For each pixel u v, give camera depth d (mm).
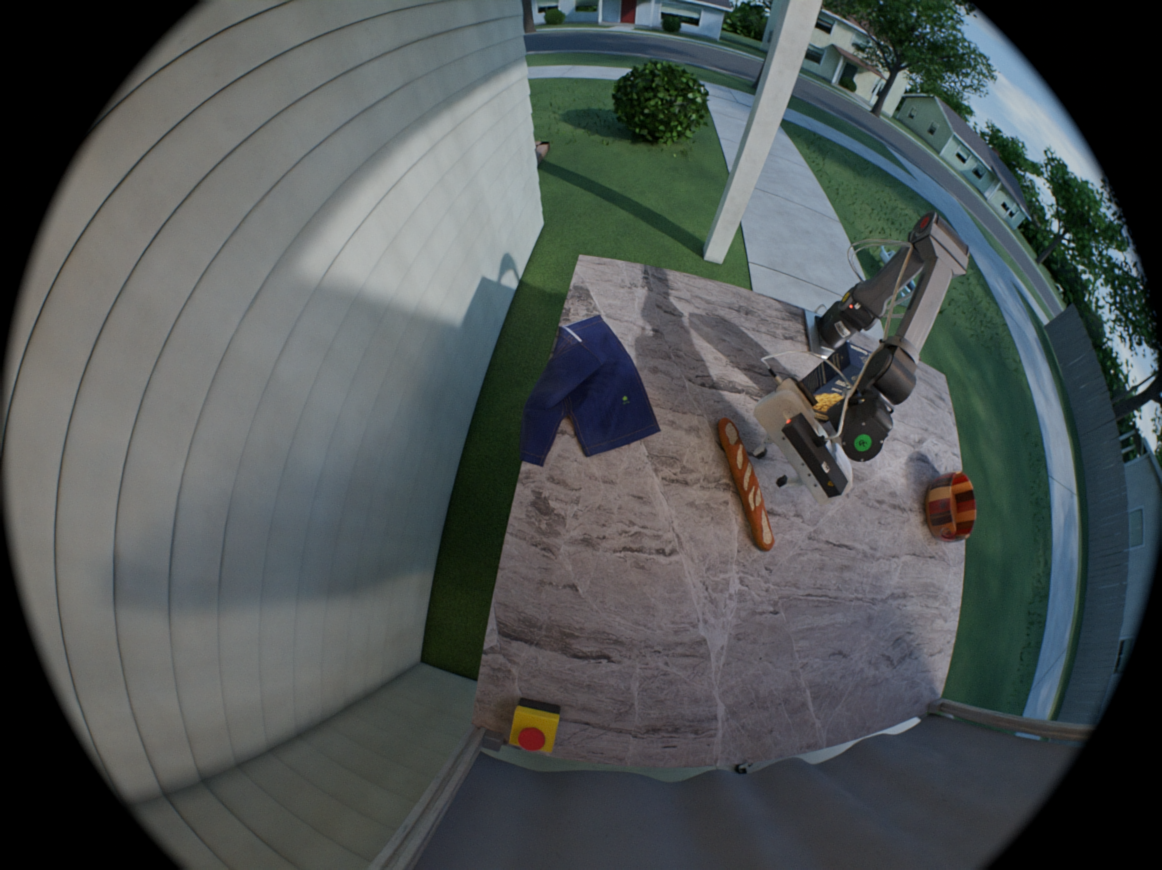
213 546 315
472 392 1472
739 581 500
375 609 867
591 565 512
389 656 936
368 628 813
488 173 1022
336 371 619
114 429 122
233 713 256
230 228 242
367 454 793
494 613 487
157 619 161
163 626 169
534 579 505
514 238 1508
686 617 485
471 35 479
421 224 767
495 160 1033
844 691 419
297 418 520
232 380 346
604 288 670
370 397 764
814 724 403
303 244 416
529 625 483
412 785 447
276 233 341
